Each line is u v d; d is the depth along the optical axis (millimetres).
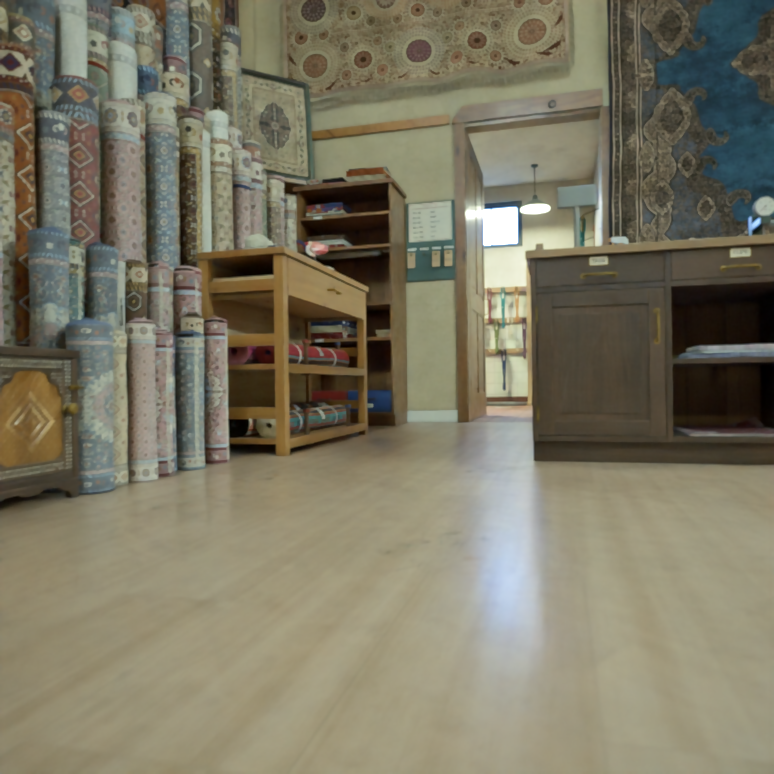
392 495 1753
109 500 1738
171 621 831
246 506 1623
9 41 2212
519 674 666
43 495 1836
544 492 1767
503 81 4947
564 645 738
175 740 550
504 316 8709
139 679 667
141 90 2907
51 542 1270
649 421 2337
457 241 5024
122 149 2466
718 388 2855
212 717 588
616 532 1286
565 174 8381
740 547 1158
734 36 4472
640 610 847
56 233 1887
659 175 4620
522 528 1334
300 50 5306
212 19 3924
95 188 2292
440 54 5015
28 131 2052
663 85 4612
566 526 1346
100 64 2630
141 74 2906
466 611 852
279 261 2775
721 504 1561
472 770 502
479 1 4940
